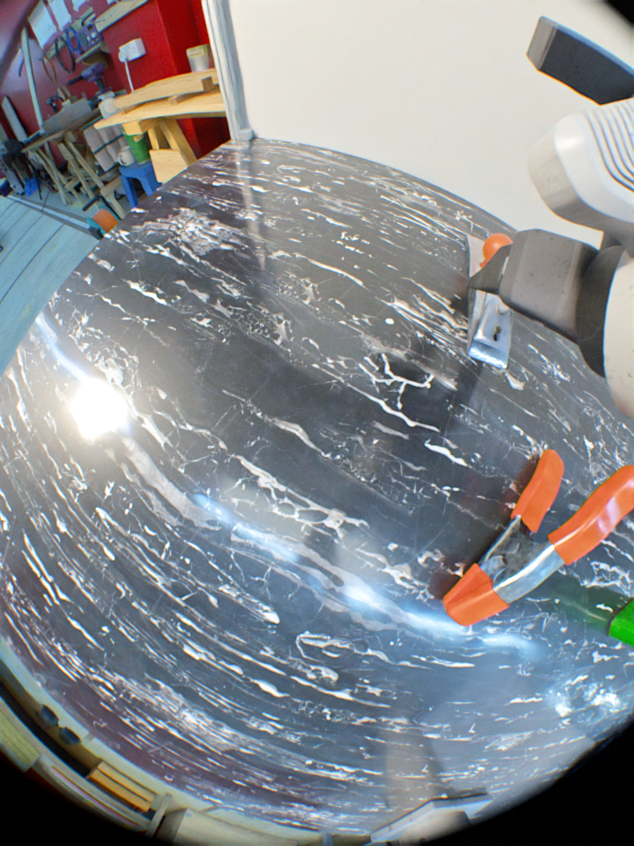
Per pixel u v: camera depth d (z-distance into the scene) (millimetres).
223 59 192
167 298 219
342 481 163
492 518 144
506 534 129
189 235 247
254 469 168
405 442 169
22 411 189
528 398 171
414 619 123
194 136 897
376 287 211
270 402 183
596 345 54
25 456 173
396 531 149
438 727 71
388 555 143
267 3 108
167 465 170
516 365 182
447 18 71
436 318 199
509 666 88
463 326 196
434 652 109
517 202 211
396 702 93
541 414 166
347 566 143
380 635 121
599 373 59
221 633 126
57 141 703
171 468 169
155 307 216
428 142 220
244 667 115
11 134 1451
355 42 138
